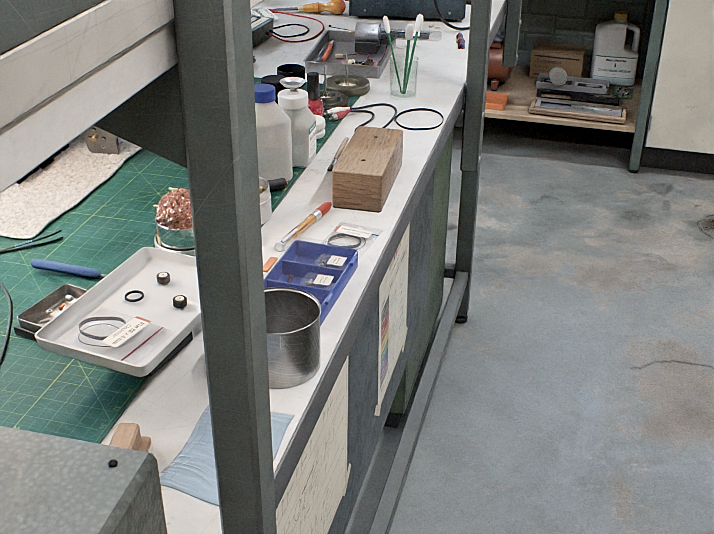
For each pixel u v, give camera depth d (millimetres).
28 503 535
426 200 1658
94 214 1123
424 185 1269
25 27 329
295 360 825
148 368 765
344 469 1271
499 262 2730
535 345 2367
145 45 427
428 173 1289
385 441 2048
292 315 885
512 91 3503
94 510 531
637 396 2189
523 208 3035
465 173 2236
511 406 2155
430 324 2253
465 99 1537
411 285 1623
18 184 1184
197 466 747
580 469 1973
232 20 436
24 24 328
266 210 1100
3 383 835
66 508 532
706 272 2689
